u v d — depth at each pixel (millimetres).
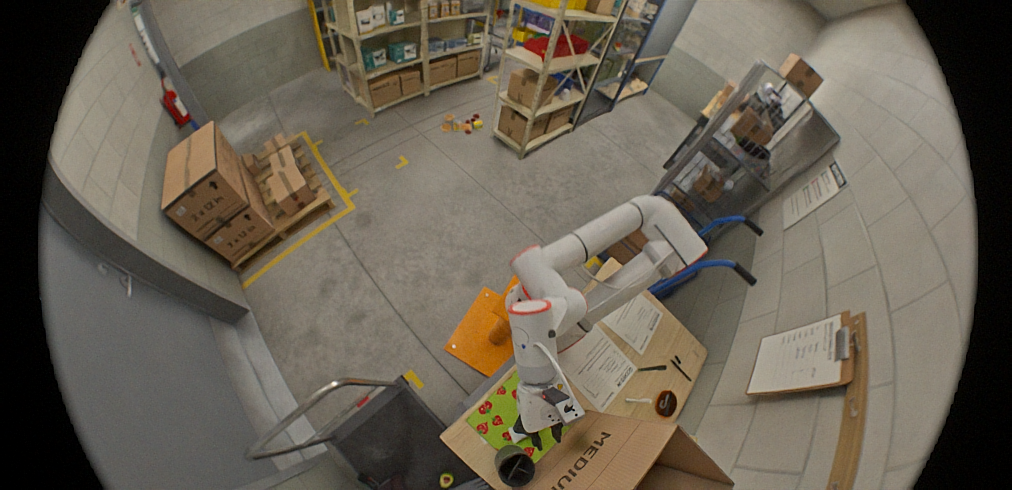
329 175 2065
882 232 329
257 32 1885
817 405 314
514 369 773
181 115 1148
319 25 2467
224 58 1758
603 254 2082
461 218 2068
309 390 1273
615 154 2851
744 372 638
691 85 3664
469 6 2213
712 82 3347
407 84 2533
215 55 1627
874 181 409
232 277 1384
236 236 1316
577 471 468
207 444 516
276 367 1276
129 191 518
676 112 3984
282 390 1219
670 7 2085
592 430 591
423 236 1937
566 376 783
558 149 2692
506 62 3636
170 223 853
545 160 2566
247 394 999
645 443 395
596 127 3067
